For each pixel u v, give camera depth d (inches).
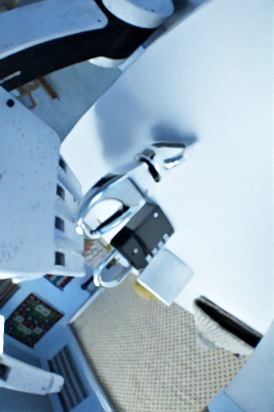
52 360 126.45
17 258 2.49
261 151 2.79
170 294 9.97
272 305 6.35
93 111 5.61
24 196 2.92
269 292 5.84
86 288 152.67
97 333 37.93
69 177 5.15
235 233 5.08
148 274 10.60
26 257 2.65
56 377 3.24
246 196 3.82
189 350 24.59
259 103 2.22
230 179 3.84
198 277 10.85
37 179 3.29
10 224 2.53
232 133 3.00
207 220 5.71
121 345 32.21
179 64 2.64
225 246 6.01
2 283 118.78
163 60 2.77
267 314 7.39
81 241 5.66
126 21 9.09
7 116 2.76
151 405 19.14
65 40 8.13
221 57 2.08
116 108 4.75
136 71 3.35
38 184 3.29
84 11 7.82
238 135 2.93
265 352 3.48
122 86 3.95
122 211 3.74
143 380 23.75
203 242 7.00
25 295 128.80
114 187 3.27
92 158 8.72
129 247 6.92
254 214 3.99
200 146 3.81
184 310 31.46
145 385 22.77
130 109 4.43
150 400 20.00
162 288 9.90
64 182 5.02
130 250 6.97
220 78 2.37
